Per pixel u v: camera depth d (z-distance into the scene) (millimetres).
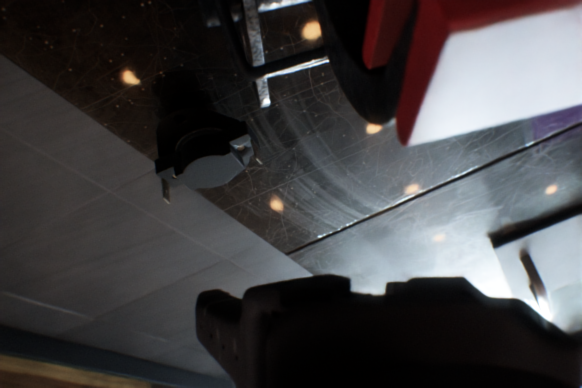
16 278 1788
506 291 637
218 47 240
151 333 2440
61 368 2217
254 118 284
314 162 329
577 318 840
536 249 530
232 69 252
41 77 231
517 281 599
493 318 113
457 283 129
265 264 2136
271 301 129
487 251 518
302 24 240
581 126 368
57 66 228
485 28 71
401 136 102
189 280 2095
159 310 2257
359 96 135
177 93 257
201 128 262
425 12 76
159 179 1532
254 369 144
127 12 215
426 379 96
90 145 1353
